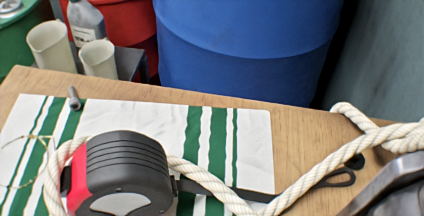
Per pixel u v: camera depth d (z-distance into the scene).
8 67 1.061
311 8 0.775
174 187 0.262
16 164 0.297
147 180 0.218
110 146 0.225
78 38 0.936
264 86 0.933
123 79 0.977
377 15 0.834
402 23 0.674
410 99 0.603
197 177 0.266
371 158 0.312
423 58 0.567
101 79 0.375
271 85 0.933
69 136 0.322
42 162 0.301
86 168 0.222
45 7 1.096
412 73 0.607
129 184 0.212
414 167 0.180
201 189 0.268
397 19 0.703
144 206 0.240
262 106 0.354
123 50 1.061
